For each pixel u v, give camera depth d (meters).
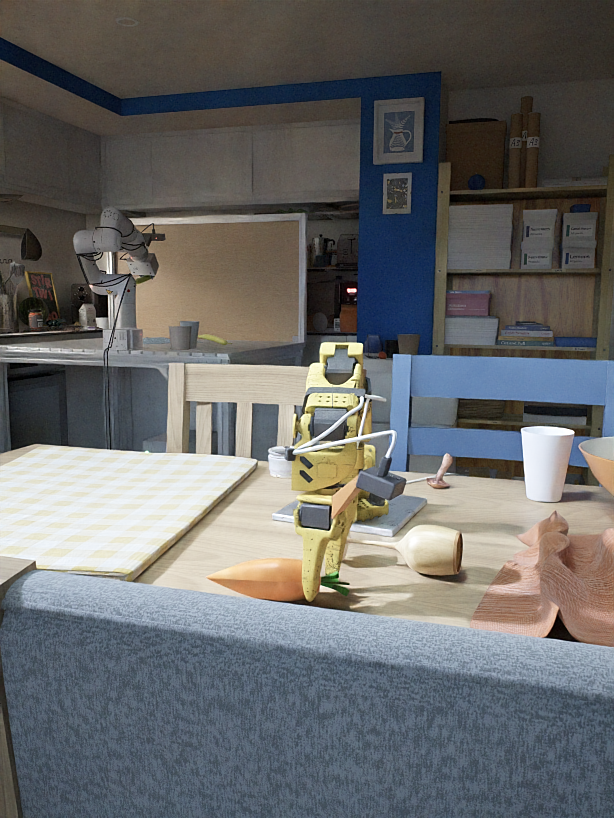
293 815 0.282
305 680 0.272
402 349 3.194
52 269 4.375
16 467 1.210
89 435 3.703
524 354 3.585
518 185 3.257
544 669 0.251
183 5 2.546
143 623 0.293
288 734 0.275
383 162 3.329
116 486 1.099
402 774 0.264
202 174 4.014
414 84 3.279
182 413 1.454
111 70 3.264
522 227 3.505
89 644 0.300
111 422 3.690
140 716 0.297
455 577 0.768
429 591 0.730
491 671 0.255
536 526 0.865
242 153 3.929
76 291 4.436
